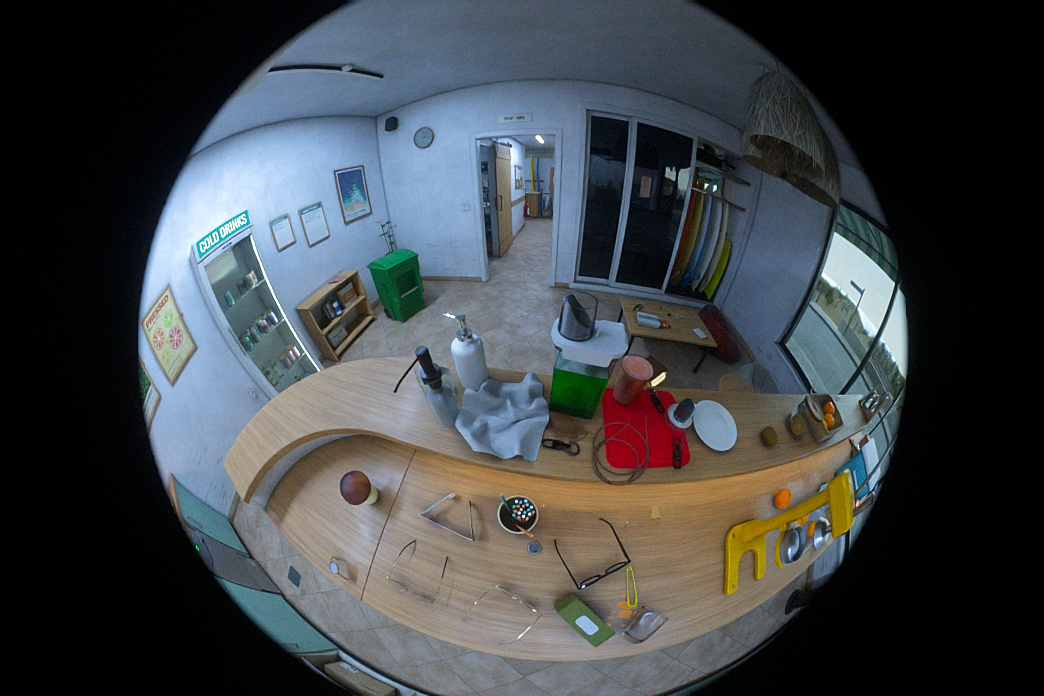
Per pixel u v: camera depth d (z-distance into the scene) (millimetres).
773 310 1682
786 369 1429
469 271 3364
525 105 1694
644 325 1882
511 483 555
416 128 1936
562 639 222
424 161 2276
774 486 385
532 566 385
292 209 1290
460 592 323
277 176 922
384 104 1441
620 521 456
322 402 549
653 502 480
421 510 480
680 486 499
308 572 556
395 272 2237
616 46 583
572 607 258
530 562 393
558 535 444
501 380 639
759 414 480
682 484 502
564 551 411
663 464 429
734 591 175
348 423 507
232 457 295
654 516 449
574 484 547
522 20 400
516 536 445
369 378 635
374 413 541
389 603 258
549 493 532
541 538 440
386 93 1177
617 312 2794
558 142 1965
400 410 554
